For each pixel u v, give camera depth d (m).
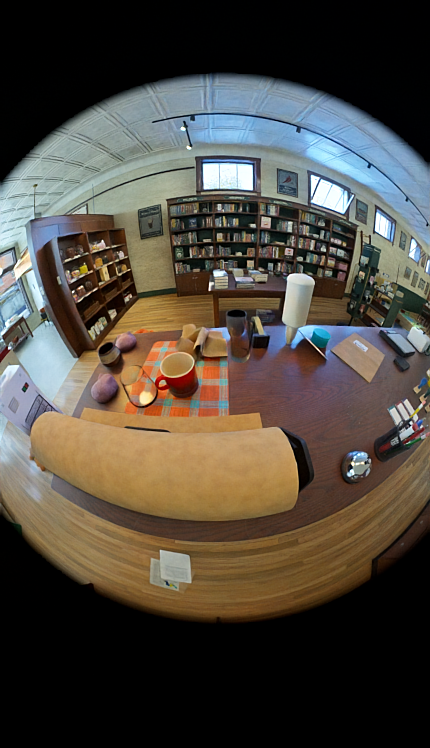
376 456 0.210
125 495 0.108
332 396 0.383
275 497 0.115
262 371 0.474
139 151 1.026
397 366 0.436
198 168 1.743
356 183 1.415
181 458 0.148
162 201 2.194
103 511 0.143
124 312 2.926
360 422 0.301
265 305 2.996
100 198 1.740
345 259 2.819
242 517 0.113
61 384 1.430
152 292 3.577
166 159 1.476
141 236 2.634
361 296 1.807
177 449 0.160
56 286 1.253
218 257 2.916
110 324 2.416
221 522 0.172
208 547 0.444
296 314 0.457
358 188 1.541
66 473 0.103
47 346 2.153
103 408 0.358
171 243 2.633
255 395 0.408
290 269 3.121
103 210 1.981
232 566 0.306
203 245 2.958
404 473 0.457
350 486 0.181
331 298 3.582
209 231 2.760
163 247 2.900
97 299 2.125
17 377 0.347
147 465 0.135
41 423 0.136
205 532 0.153
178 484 0.123
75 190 1.243
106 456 0.133
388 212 1.675
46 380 1.439
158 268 3.206
